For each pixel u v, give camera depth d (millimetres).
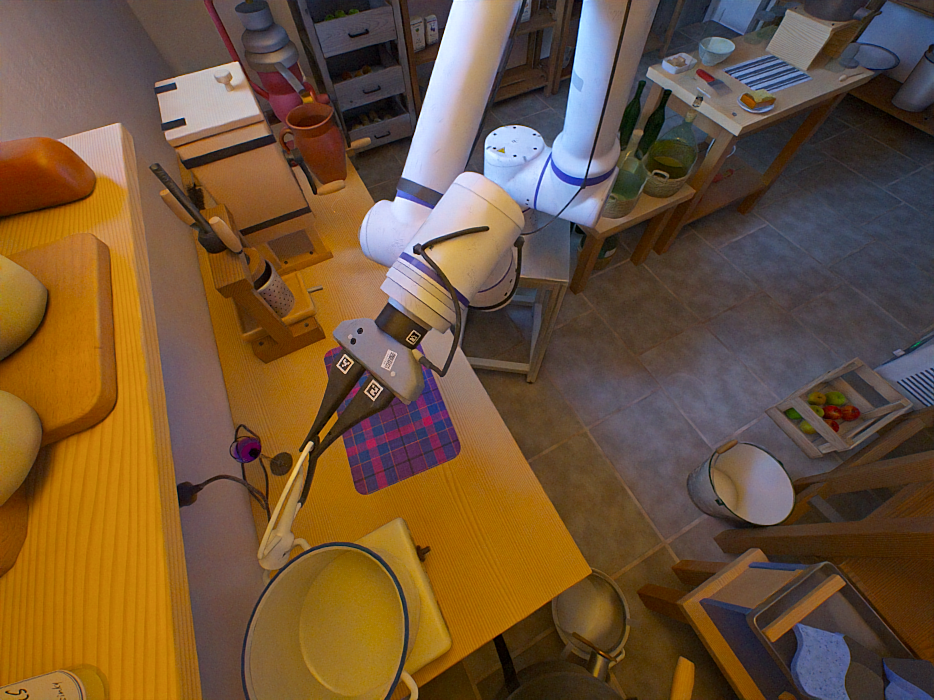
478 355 1874
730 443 1335
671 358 1835
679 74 1650
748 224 2255
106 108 1041
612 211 1566
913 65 2599
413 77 2398
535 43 2932
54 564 236
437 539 769
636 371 1806
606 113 719
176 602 230
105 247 362
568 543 758
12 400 248
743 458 1439
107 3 1500
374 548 655
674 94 1641
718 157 1615
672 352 1851
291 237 1203
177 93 807
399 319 411
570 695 746
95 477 262
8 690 170
